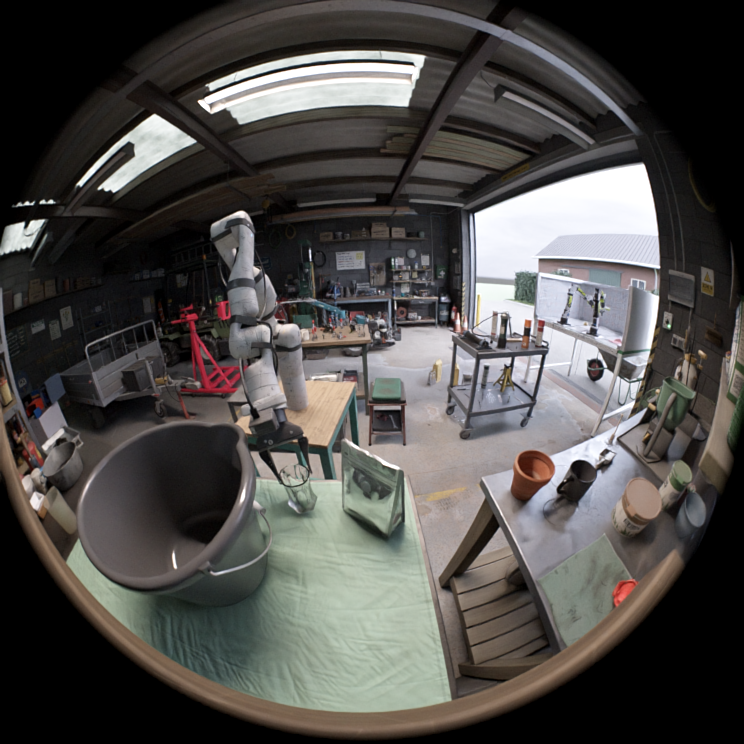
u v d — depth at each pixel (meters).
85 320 2.591
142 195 2.033
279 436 0.436
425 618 0.200
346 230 5.390
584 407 1.931
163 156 1.411
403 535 0.374
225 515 0.386
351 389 1.031
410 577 0.284
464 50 0.473
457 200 3.788
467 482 1.403
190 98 0.729
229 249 0.513
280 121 1.565
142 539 0.200
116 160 0.667
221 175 2.548
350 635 0.178
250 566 0.223
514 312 8.157
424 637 0.165
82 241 1.960
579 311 2.402
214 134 1.365
